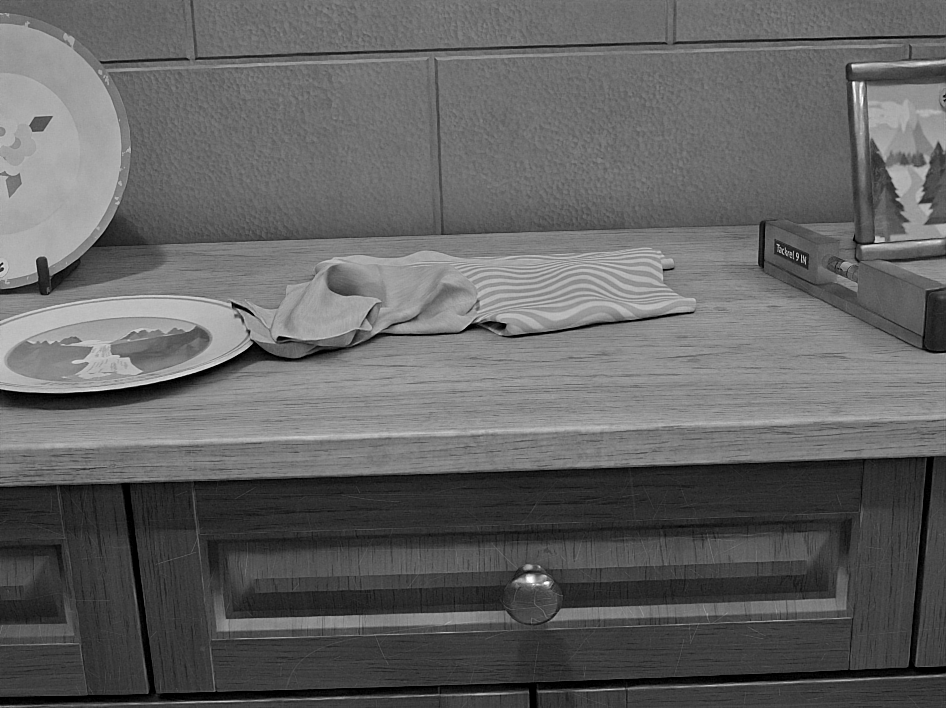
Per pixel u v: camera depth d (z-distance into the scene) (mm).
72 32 1147
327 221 1202
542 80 1165
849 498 795
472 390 824
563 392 816
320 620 822
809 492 793
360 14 1146
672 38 1155
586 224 1206
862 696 837
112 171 1063
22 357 894
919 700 839
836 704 839
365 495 790
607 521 798
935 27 1154
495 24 1150
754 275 1047
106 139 1066
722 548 809
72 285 1080
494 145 1182
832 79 1167
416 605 822
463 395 817
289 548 809
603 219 1204
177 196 1193
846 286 1011
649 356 874
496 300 976
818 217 1206
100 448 763
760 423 763
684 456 768
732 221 1206
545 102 1171
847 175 1194
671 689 834
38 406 820
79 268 1130
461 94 1168
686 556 808
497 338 918
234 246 1185
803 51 1160
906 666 831
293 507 792
